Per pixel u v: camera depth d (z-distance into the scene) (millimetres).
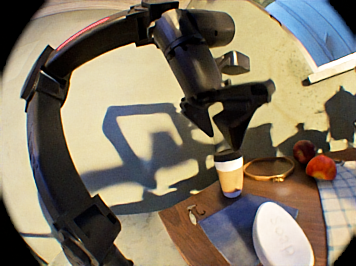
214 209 148
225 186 170
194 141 569
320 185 61
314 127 169
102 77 333
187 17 56
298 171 137
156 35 70
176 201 440
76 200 51
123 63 400
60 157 56
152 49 520
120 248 86
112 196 291
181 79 97
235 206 135
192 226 116
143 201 357
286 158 213
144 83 459
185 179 493
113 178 314
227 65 106
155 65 514
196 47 72
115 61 374
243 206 128
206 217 130
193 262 52
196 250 69
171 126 506
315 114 160
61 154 59
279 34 165
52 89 59
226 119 68
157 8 53
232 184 161
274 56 232
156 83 499
